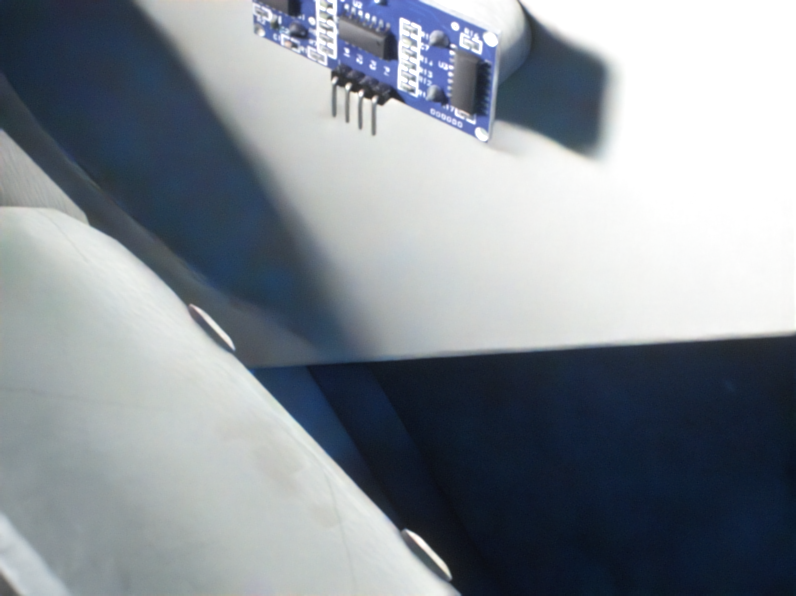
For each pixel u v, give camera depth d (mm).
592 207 240
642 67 216
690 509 1625
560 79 227
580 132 231
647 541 1706
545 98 231
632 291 246
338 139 267
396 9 220
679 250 234
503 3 221
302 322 310
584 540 1779
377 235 277
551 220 247
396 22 221
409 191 264
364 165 267
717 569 1660
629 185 232
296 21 234
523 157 242
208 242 313
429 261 273
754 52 203
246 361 333
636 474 1644
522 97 234
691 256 233
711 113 214
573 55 223
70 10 293
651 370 1527
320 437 1780
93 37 293
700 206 226
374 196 271
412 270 277
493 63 215
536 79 230
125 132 307
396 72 228
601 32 217
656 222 233
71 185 332
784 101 205
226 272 316
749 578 1635
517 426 1722
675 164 224
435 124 250
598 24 217
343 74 232
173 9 273
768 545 1583
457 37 216
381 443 1833
